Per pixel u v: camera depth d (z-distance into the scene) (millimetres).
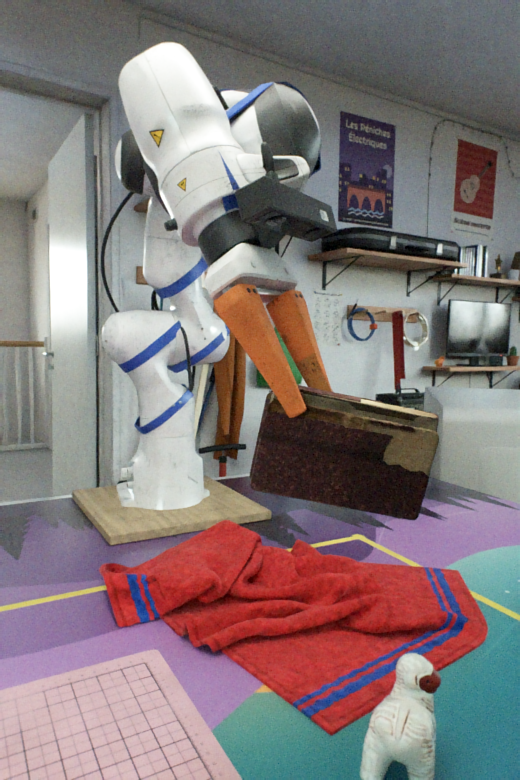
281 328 534
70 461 2937
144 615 702
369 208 3116
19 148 4186
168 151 498
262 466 487
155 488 1102
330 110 2923
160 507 1095
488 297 3722
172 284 1056
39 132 3844
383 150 3133
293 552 908
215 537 883
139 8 2368
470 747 502
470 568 892
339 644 653
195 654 634
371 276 3169
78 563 879
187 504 1115
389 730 447
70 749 486
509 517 1158
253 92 590
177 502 1104
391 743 443
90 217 2513
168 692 563
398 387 3207
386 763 451
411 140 3239
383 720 454
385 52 2689
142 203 2329
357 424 482
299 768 472
